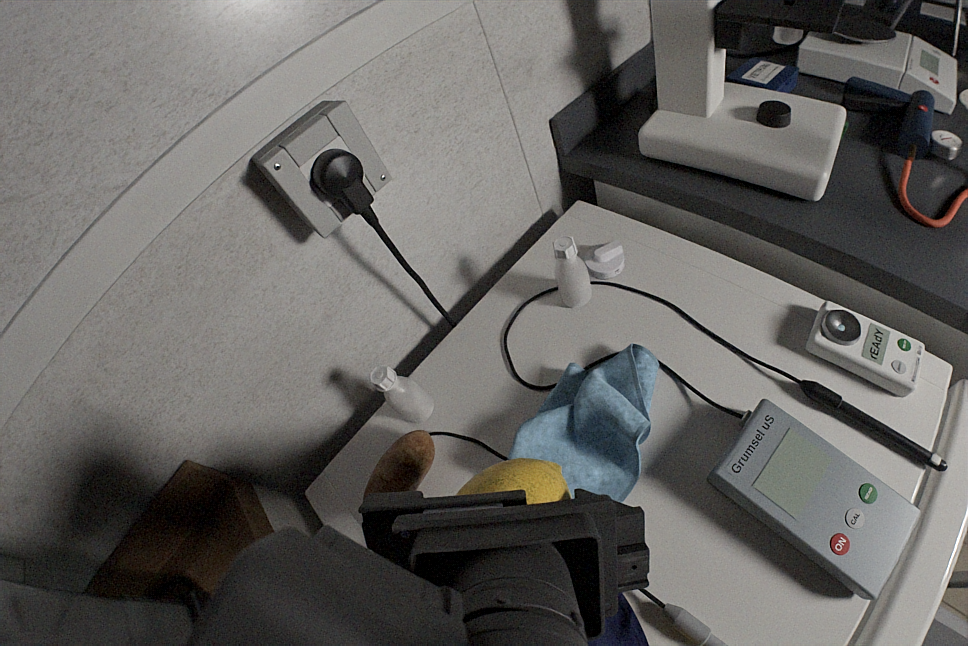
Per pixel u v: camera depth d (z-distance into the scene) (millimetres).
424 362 486
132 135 211
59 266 194
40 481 235
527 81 456
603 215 535
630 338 423
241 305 336
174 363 306
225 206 287
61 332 209
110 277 225
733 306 406
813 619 236
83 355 241
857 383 319
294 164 273
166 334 291
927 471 267
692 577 285
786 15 279
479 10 361
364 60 293
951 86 384
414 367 555
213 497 370
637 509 204
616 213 532
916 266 308
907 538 220
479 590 131
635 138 534
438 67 366
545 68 465
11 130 150
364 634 64
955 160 353
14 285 184
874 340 312
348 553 97
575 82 515
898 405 294
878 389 309
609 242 505
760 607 255
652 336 416
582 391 360
